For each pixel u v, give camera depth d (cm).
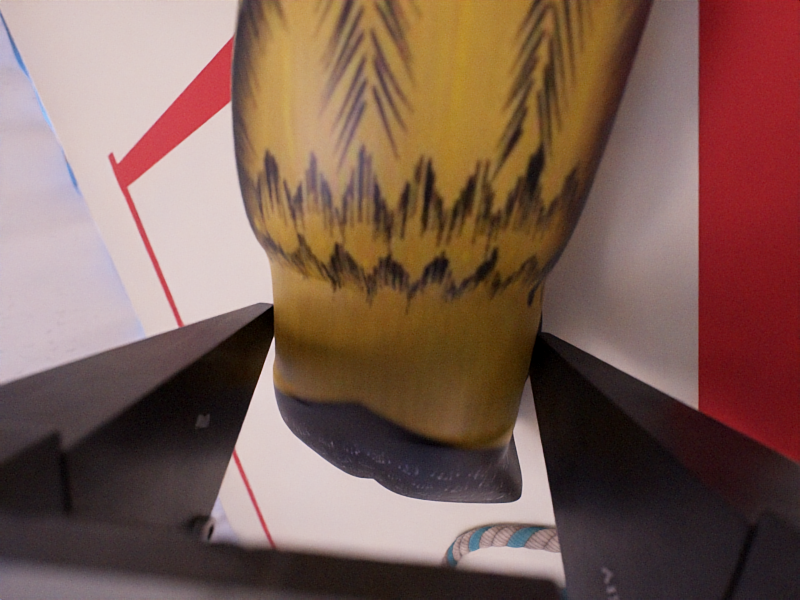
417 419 9.1
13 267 48.7
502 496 12.5
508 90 5.6
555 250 7.7
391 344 8.3
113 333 57.0
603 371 8.7
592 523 7.4
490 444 9.7
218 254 29.7
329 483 31.7
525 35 5.3
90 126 39.4
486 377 8.7
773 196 8.4
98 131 38.2
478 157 6.0
